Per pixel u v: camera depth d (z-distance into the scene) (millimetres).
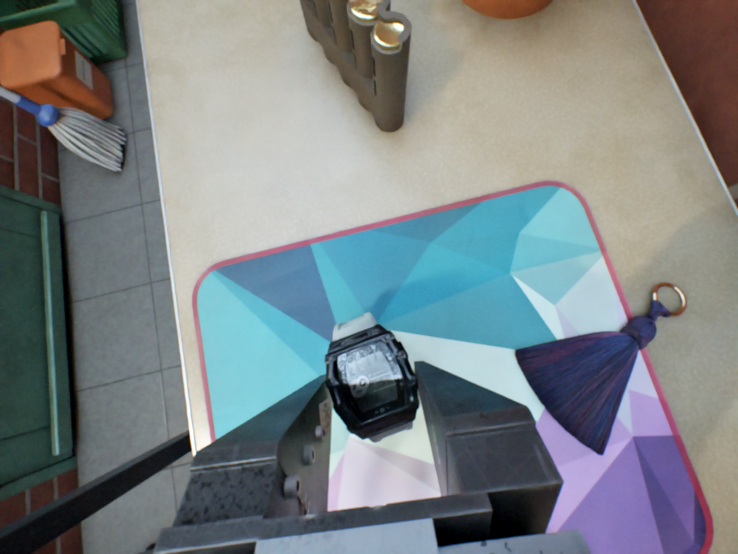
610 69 269
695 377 223
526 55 275
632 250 241
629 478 212
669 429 216
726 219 242
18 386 934
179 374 1077
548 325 232
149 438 1045
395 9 290
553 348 222
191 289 252
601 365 217
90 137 1121
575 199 248
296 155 269
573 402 214
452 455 87
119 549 990
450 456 89
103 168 1232
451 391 117
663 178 250
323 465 140
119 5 1347
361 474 220
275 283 247
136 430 1051
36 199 1122
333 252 249
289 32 291
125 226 1184
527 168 257
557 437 218
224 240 258
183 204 266
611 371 217
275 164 268
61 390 1028
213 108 281
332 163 266
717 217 243
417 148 265
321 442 142
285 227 258
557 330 231
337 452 223
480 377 228
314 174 265
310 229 256
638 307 234
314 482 123
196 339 245
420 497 216
